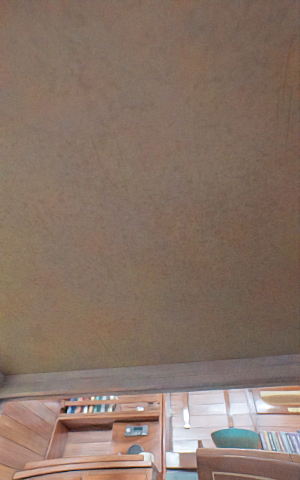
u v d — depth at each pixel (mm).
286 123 290
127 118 292
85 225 389
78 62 260
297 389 2231
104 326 562
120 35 246
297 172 325
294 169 323
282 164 320
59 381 702
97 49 253
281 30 243
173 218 376
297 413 2121
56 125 300
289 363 599
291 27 243
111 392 670
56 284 478
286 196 347
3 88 278
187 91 273
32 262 444
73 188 351
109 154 319
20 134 308
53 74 268
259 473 831
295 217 368
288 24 241
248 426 2137
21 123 300
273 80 265
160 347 610
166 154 316
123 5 235
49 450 2129
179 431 2216
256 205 358
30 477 1815
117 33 246
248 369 617
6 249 427
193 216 372
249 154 313
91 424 2332
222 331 558
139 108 285
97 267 446
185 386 625
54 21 244
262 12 237
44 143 313
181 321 540
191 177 334
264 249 407
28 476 1806
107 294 492
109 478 1676
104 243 411
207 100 278
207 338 577
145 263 436
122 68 262
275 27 242
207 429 2182
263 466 838
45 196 360
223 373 612
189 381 617
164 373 653
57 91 277
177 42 248
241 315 519
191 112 286
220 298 488
